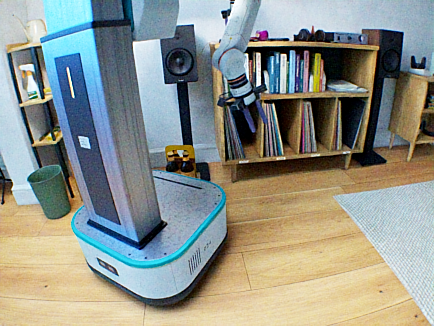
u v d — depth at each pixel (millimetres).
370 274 884
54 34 550
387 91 1712
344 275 901
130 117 643
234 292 890
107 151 634
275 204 1350
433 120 1760
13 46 1125
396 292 788
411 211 1169
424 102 1424
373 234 1065
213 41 1454
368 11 1440
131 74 615
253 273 962
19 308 801
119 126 616
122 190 674
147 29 618
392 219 1133
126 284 801
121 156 640
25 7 1233
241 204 1371
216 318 799
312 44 1197
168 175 1153
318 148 1556
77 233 824
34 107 1405
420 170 1536
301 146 1507
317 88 1362
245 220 1253
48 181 1213
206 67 1552
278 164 1744
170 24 681
